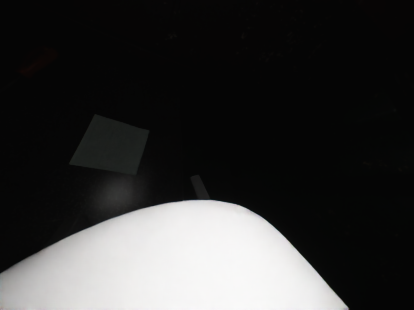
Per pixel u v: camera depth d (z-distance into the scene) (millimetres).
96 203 266
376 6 309
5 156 237
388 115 379
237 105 575
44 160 253
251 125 689
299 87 507
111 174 287
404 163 352
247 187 733
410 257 352
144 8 267
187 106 552
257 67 406
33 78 278
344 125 437
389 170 368
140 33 303
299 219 516
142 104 356
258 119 662
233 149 836
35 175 244
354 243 417
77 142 278
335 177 445
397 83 391
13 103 257
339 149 441
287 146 574
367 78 415
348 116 430
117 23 286
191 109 574
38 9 269
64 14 274
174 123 383
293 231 546
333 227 442
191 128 742
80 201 257
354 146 416
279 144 598
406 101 379
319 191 480
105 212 268
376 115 391
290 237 544
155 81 391
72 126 281
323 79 483
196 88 463
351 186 427
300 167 522
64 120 279
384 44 391
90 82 317
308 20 311
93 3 260
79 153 272
